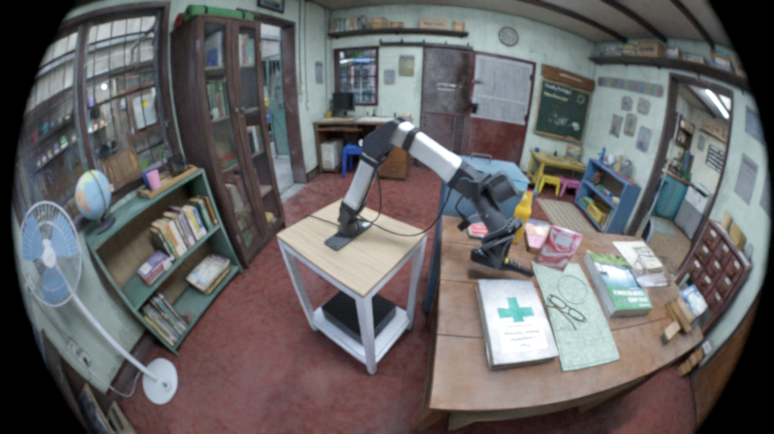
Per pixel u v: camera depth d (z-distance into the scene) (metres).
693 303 0.247
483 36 2.379
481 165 1.052
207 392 0.695
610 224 1.806
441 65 2.672
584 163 2.704
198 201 1.089
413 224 2.155
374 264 0.712
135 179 0.764
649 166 1.370
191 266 1.247
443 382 0.368
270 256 1.699
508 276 0.618
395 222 0.919
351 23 2.456
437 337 0.463
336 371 0.974
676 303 0.315
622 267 0.541
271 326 1.162
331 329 1.050
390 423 0.747
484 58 2.541
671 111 0.936
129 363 0.529
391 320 1.117
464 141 3.187
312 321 1.096
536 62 2.365
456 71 2.674
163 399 0.514
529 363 0.376
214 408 0.632
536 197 2.727
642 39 0.977
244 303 1.275
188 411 0.546
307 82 2.492
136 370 0.562
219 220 1.255
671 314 0.324
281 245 0.835
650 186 1.380
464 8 2.220
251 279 1.467
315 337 1.140
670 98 0.881
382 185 2.886
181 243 0.967
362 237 0.830
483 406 0.312
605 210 2.131
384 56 2.783
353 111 3.017
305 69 2.367
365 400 0.847
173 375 0.676
